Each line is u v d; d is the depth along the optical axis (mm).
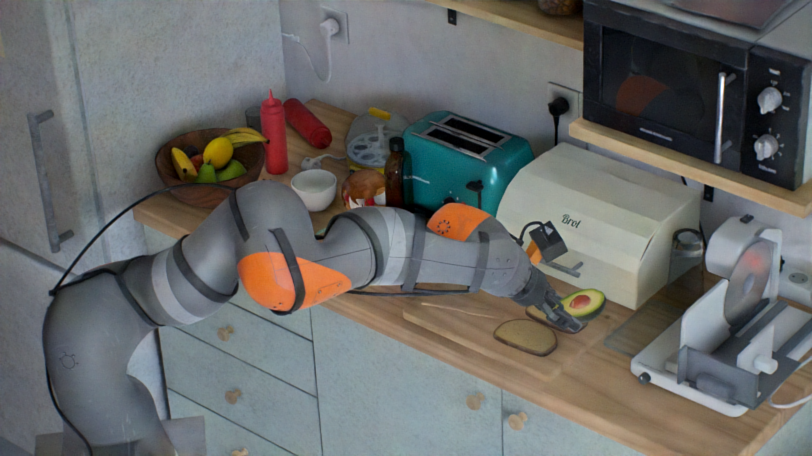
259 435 4151
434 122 3884
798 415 3394
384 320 3615
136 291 3150
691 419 3316
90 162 3947
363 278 3093
